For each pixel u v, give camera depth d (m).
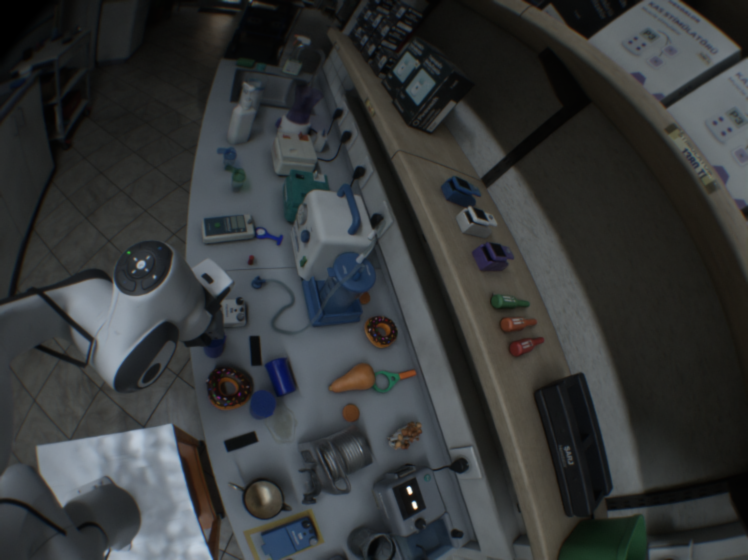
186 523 0.502
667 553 0.304
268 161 0.847
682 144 0.147
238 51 2.051
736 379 0.274
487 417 0.717
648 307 0.395
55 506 0.171
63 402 0.768
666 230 0.342
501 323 0.414
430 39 0.617
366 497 0.676
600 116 0.370
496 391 0.374
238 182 0.755
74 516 0.227
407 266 0.780
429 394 0.860
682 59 0.131
